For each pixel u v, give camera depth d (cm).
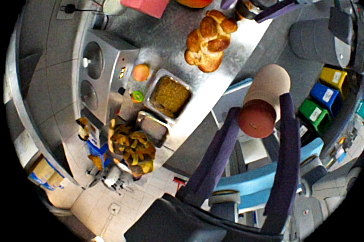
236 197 29.4
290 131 5.2
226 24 30.1
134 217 80.6
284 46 105.9
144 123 50.5
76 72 41.2
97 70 32.1
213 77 42.3
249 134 9.8
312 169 19.3
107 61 31.6
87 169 81.0
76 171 56.6
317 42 55.6
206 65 36.1
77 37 31.9
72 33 27.8
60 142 35.5
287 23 95.1
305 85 114.8
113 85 36.5
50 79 24.4
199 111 47.9
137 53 41.2
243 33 35.4
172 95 43.8
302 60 105.5
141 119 47.8
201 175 6.9
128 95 50.7
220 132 10.1
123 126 50.0
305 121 131.9
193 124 50.6
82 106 53.7
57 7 12.7
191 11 35.3
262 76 12.5
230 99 115.4
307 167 21.7
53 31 17.1
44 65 18.6
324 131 80.9
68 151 45.6
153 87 40.0
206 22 30.4
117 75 36.0
